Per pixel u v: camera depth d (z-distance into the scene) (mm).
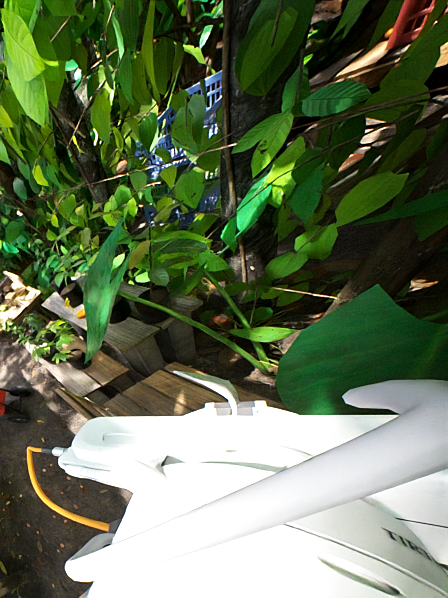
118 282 455
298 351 378
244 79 329
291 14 277
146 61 431
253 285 790
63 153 929
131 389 905
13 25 378
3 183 1296
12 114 685
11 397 2093
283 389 423
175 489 82
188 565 56
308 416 115
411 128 422
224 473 79
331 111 342
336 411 422
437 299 560
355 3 337
